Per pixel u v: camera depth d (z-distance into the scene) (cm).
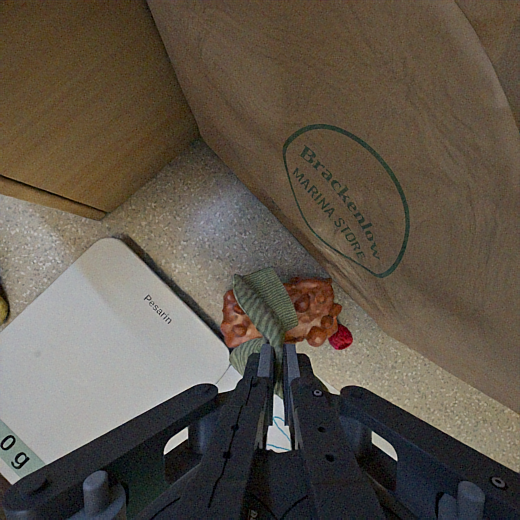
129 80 15.5
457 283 9.0
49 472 6.4
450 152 7.5
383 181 10.5
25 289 24.9
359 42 7.5
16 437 22.8
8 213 25.1
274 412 25.4
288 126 12.5
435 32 6.2
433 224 9.3
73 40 11.9
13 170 14.8
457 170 7.6
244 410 7.8
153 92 17.5
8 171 14.6
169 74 17.2
